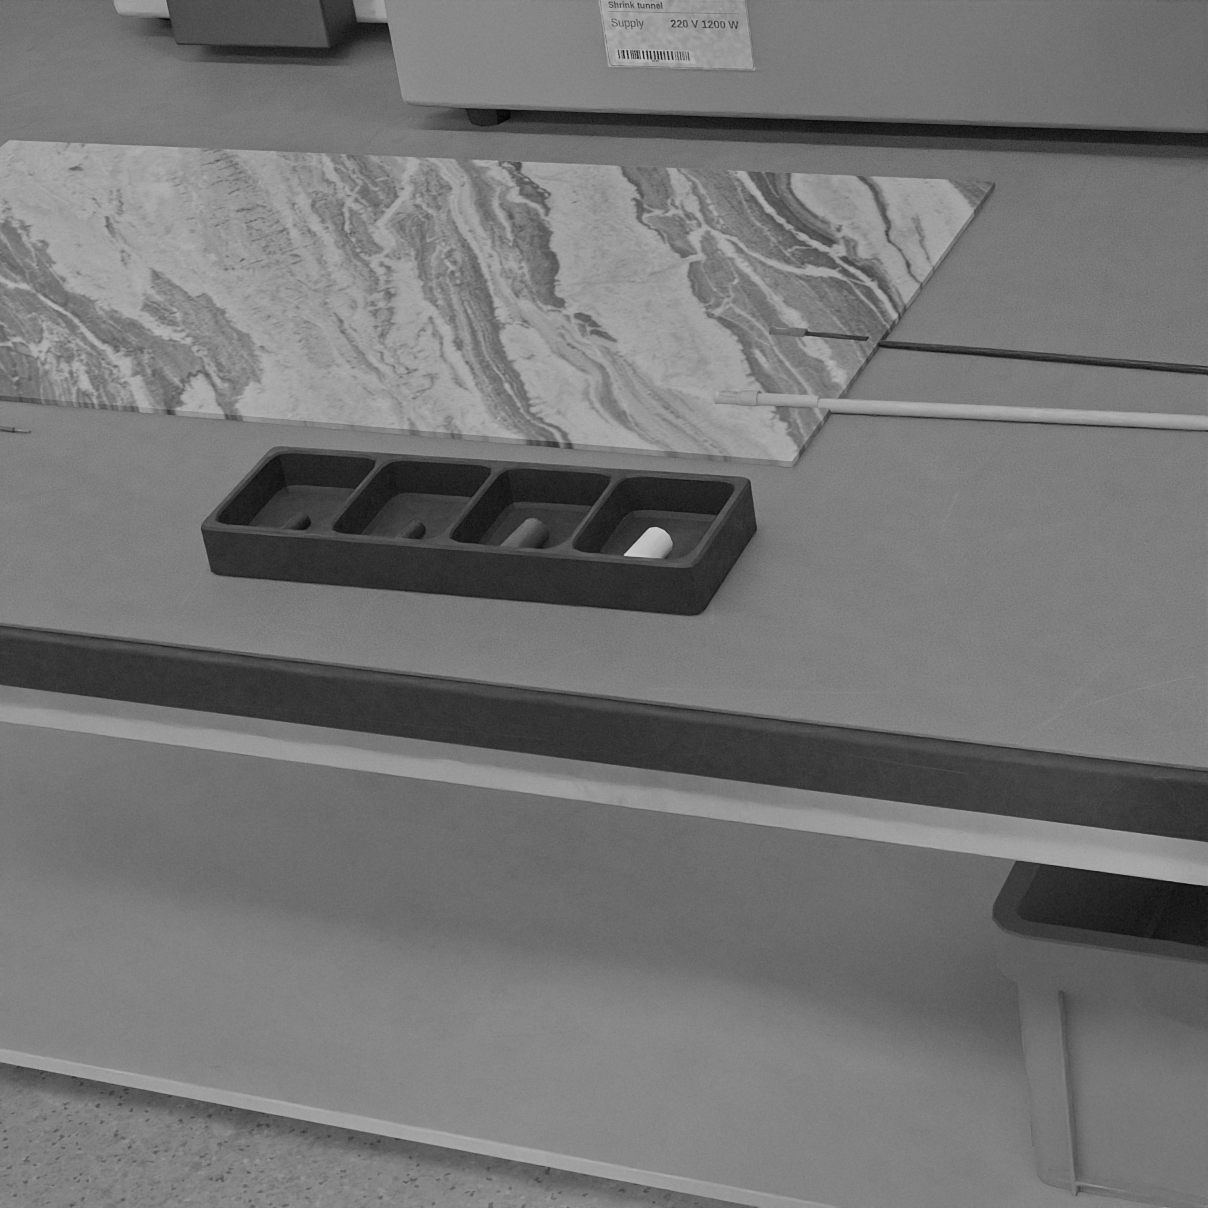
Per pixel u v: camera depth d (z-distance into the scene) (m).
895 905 1.817
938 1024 1.721
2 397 1.263
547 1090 1.722
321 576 1.097
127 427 1.227
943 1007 1.732
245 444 1.200
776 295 1.236
